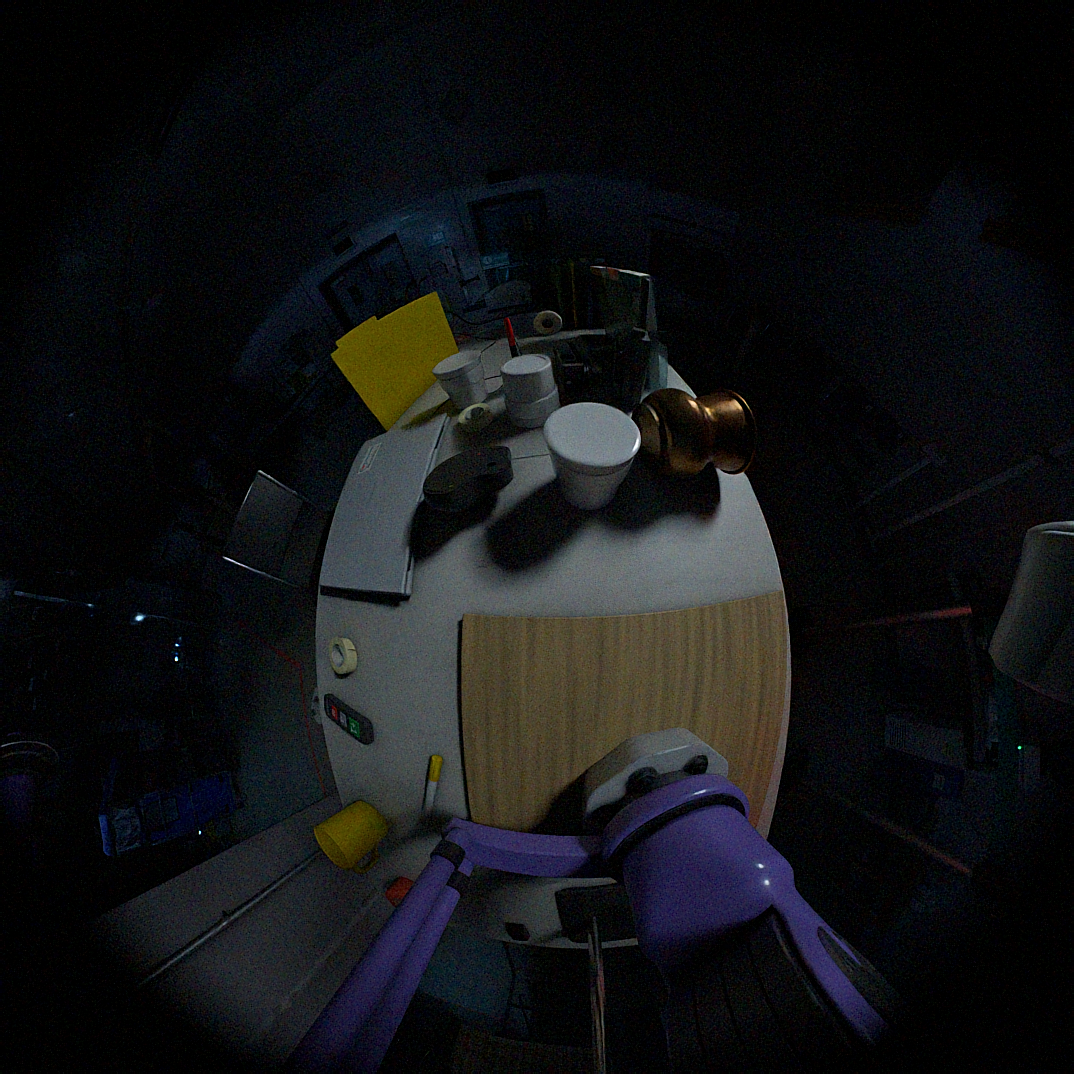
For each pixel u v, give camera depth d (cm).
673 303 191.8
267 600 118.9
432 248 107.9
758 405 130.8
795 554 81.4
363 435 170.7
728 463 20.8
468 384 31.6
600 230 100.0
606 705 17.7
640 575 23.0
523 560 25.2
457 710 19.7
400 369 34.0
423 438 32.6
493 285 197.4
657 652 18.9
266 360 127.1
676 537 23.9
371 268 107.7
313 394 241.1
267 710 72.0
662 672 18.0
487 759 16.2
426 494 21.6
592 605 22.6
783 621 16.5
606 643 20.0
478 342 52.8
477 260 141.3
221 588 160.4
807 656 57.7
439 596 24.8
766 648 16.0
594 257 143.2
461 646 21.5
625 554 24.1
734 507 24.1
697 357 165.9
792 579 77.2
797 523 87.4
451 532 27.6
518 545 25.9
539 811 12.8
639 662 18.8
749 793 7.9
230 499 234.4
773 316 88.3
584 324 50.5
